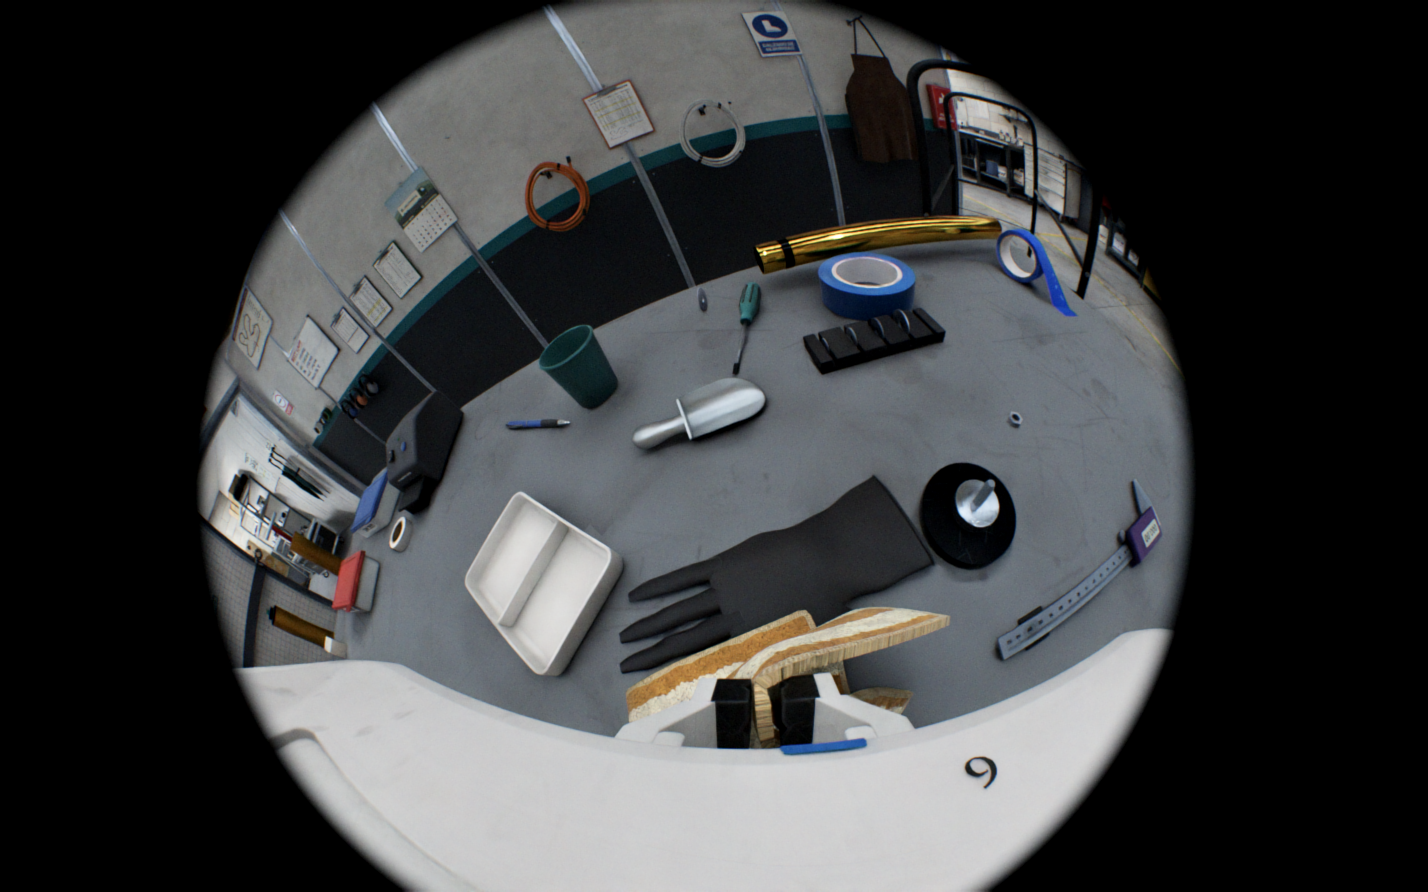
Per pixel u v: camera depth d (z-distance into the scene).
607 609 0.259
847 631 0.110
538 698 0.234
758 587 0.221
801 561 0.218
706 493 0.283
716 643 0.219
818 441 0.272
